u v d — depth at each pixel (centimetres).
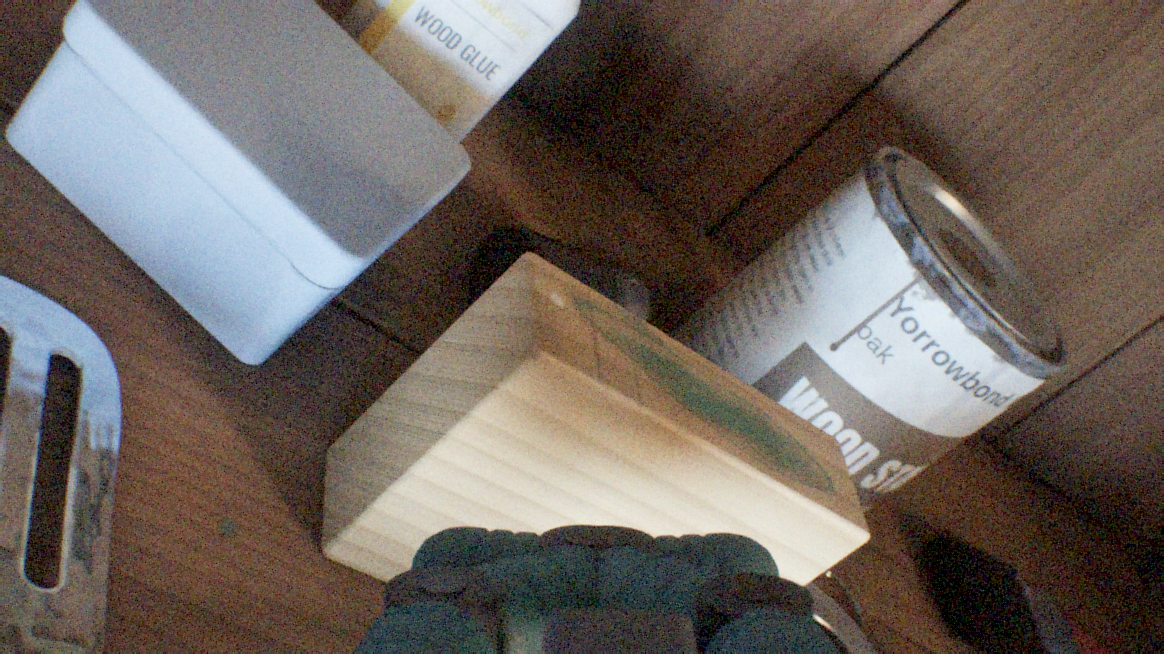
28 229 33.3
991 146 64.7
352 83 39.4
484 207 51.5
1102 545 80.5
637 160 64.1
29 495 27.3
